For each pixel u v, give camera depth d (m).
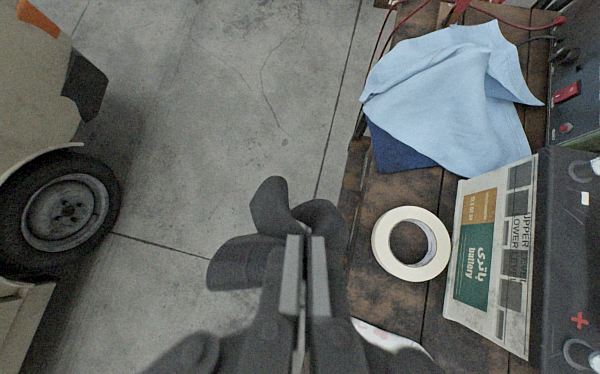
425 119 0.423
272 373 0.055
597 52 0.377
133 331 1.209
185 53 1.553
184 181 1.366
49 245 1.040
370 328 0.388
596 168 0.242
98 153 1.432
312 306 0.071
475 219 0.370
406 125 0.440
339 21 1.543
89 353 1.198
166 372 0.054
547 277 0.241
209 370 0.055
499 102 0.465
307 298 0.077
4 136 0.775
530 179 0.289
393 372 0.056
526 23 0.502
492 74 0.405
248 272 0.113
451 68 0.351
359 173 1.168
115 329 1.216
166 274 1.260
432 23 0.514
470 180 0.405
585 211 0.252
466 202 0.402
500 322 0.284
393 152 0.452
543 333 0.231
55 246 1.051
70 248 1.104
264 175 1.348
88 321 1.231
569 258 0.243
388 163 0.447
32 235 0.975
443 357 0.381
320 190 1.313
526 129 0.453
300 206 0.322
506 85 0.472
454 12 0.460
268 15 1.582
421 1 0.528
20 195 0.866
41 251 0.989
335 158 1.347
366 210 0.437
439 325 0.391
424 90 0.390
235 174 1.358
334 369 0.056
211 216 1.314
